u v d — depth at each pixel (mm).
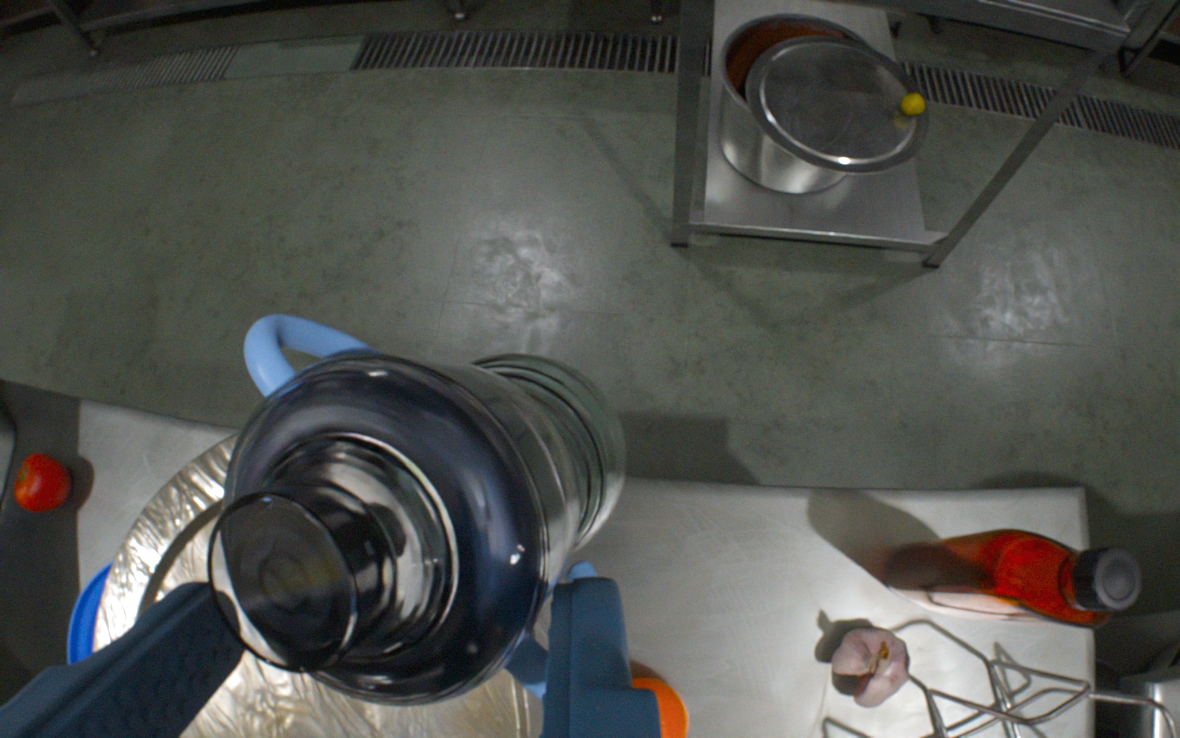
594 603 90
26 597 363
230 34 1836
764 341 1429
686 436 1332
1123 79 1910
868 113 1249
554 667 73
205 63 1783
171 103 1698
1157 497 1294
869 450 1332
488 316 1426
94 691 53
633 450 1314
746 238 1539
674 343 1418
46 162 1596
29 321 1346
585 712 63
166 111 1683
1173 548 1240
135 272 1431
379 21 1845
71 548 390
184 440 442
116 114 1683
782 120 1228
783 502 452
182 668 72
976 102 1916
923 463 1323
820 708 390
